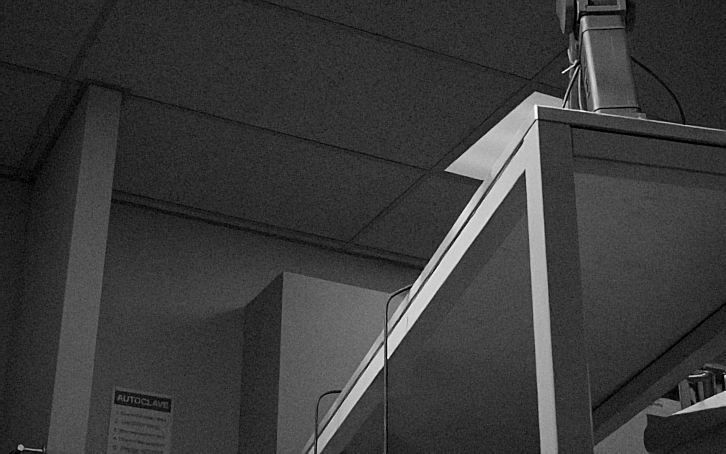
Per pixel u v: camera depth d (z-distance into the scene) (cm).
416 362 167.4
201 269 459.7
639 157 115.0
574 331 105.8
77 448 341.6
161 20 359.3
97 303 360.5
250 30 363.0
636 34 362.4
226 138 415.8
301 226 470.8
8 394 403.0
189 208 458.4
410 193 446.5
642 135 116.3
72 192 377.0
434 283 141.3
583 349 105.2
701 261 139.5
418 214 461.4
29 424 364.4
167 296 449.6
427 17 356.5
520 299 149.1
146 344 439.0
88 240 366.9
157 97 394.6
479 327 156.7
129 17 358.2
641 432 474.7
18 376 394.1
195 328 449.5
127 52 373.4
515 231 133.6
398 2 350.6
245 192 448.2
